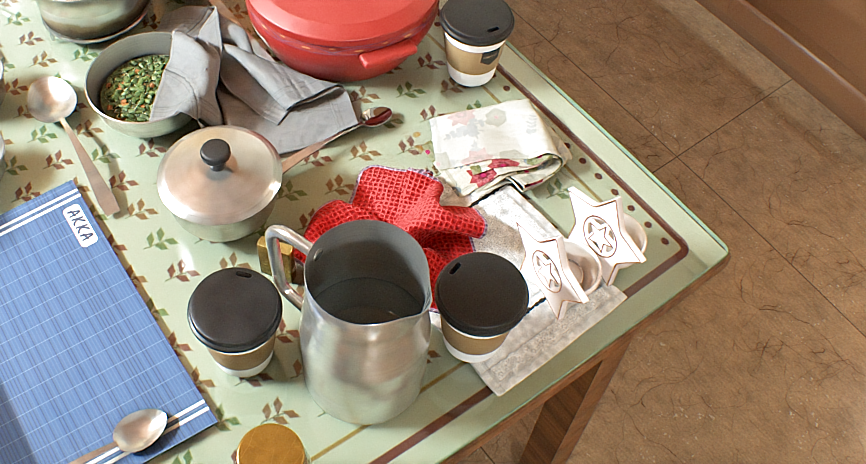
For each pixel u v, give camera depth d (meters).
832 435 1.660
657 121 2.142
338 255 0.864
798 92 2.197
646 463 1.646
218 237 1.003
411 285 0.891
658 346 1.791
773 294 1.854
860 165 2.056
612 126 2.134
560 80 2.223
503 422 0.918
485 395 0.934
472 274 0.889
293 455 0.790
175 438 0.901
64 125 1.124
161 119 1.079
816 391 1.717
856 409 1.690
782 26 2.112
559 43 2.299
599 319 0.971
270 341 0.898
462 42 1.100
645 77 2.228
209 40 1.193
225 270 0.903
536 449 1.519
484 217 1.053
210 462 0.895
